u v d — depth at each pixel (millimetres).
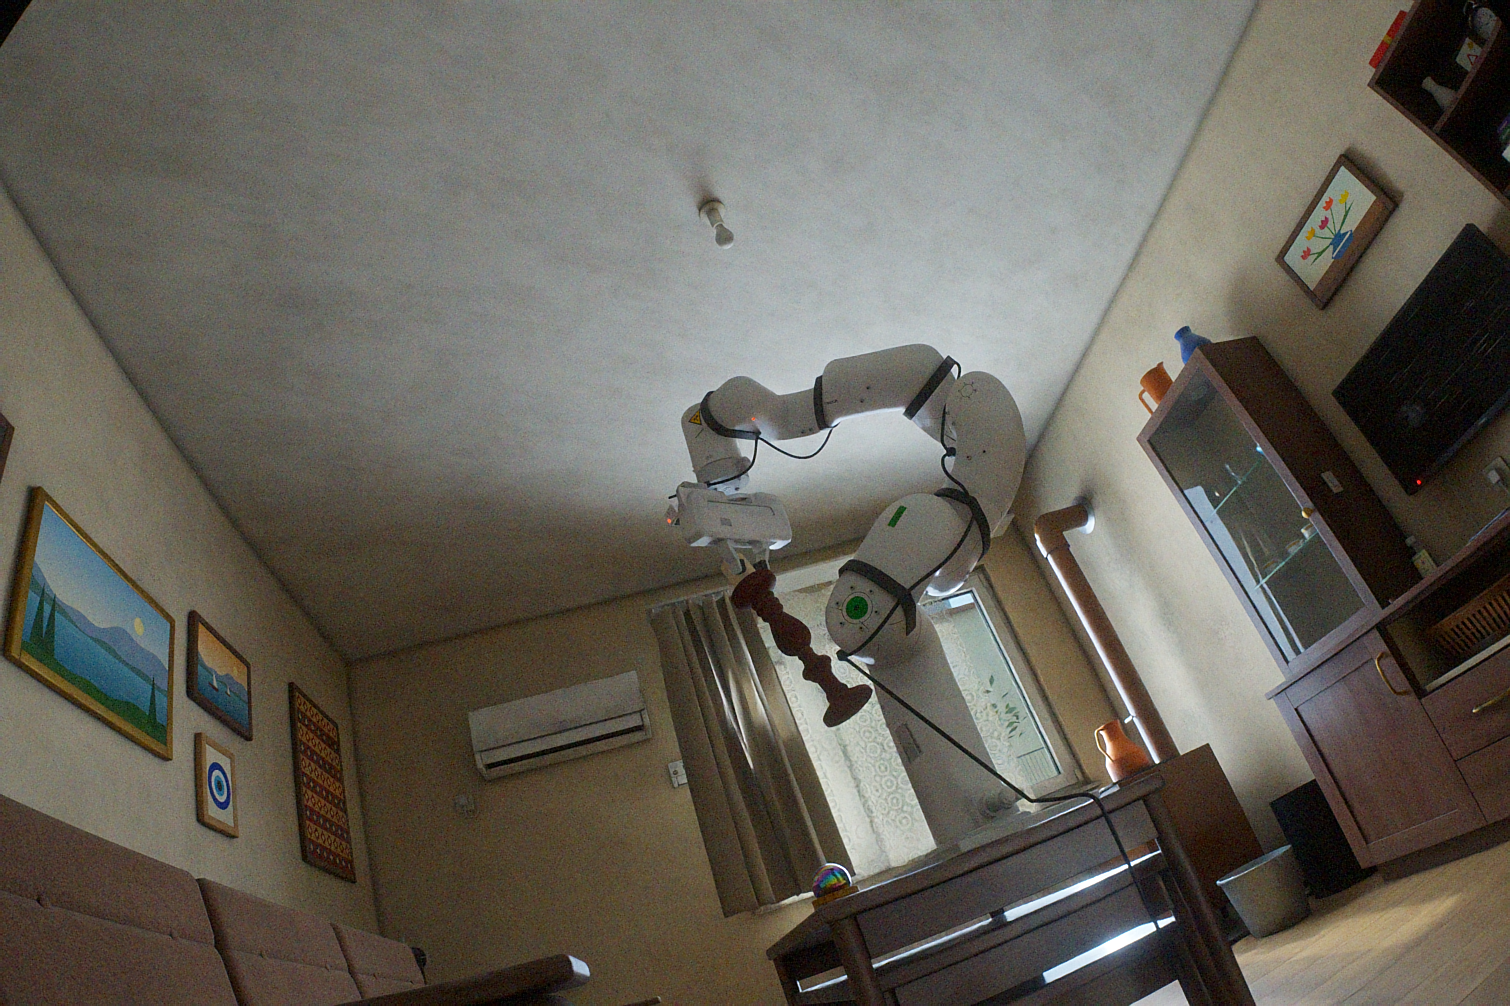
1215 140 2629
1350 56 1996
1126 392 3512
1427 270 1980
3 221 1508
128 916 915
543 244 2326
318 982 1436
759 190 2415
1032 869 718
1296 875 2372
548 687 3951
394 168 1951
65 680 1508
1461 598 2091
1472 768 1762
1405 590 2146
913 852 3593
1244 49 2366
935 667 910
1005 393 945
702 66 2007
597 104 2006
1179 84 2486
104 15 1335
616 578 4082
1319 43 2082
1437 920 1459
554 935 3319
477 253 2270
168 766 1918
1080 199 2851
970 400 955
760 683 3800
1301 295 2468
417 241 2163
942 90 2286
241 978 1141
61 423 1714
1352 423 2389
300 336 2272
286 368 2347
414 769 3659
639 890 3462
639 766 3776
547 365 2741
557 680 3975
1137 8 2182
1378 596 2128
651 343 2819
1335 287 2301
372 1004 532
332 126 1789
